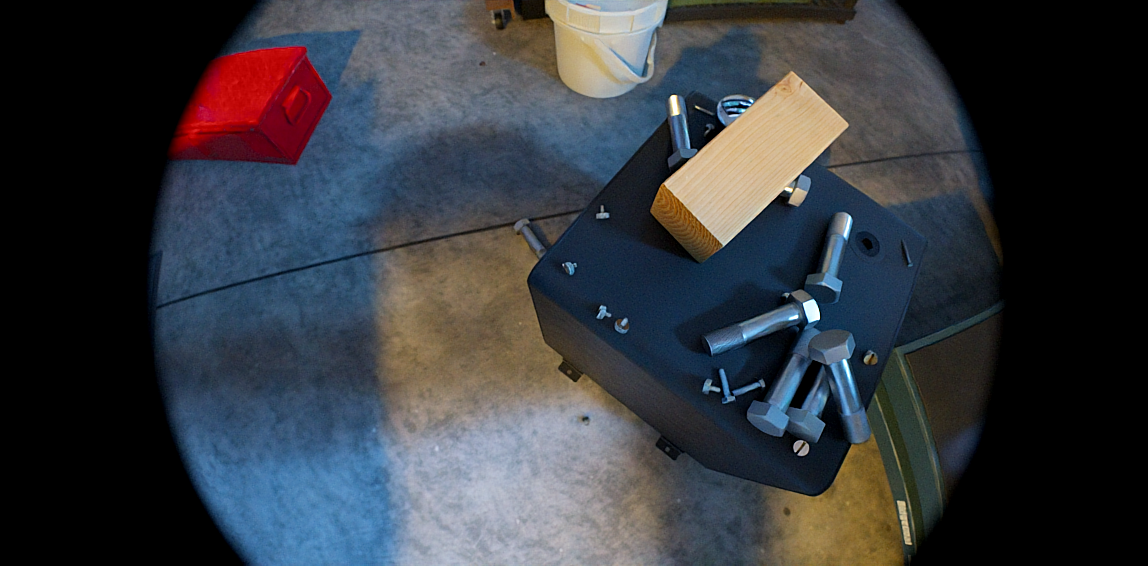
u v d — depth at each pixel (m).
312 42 1.149
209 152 0.927
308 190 0.933
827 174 0.498
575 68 0.978
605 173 0.962
